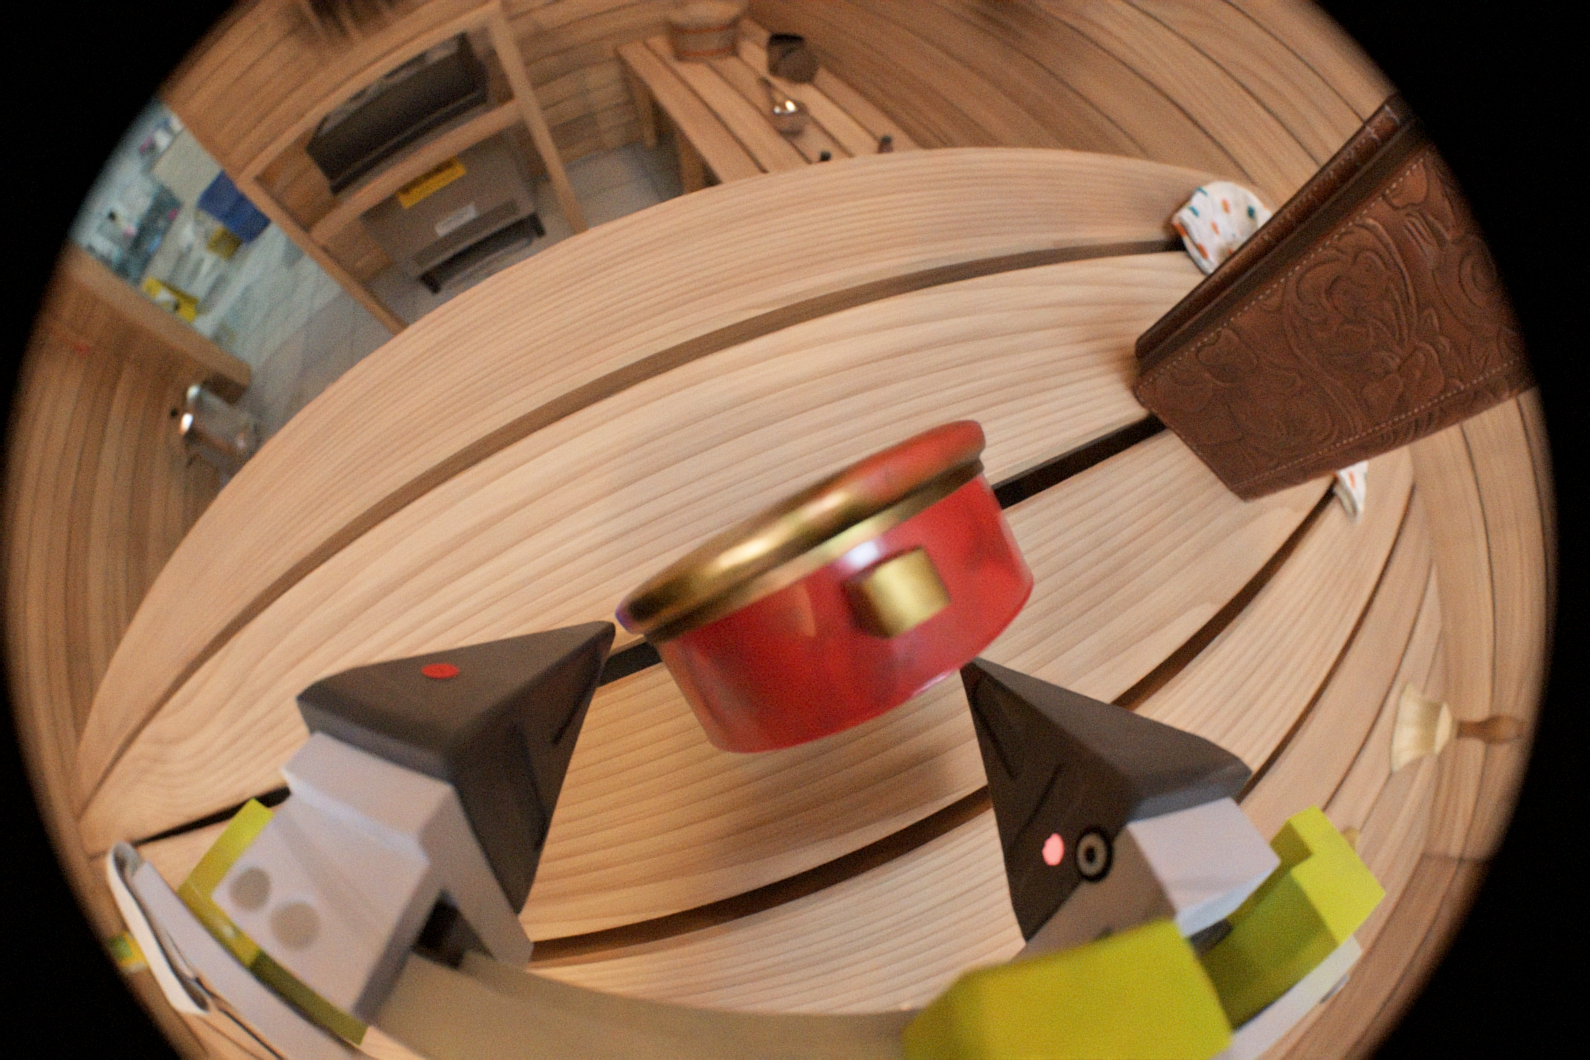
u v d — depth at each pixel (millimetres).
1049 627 151
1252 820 137
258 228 1284
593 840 138
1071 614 152
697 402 161
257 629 144
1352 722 143
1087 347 169
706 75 793
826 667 68
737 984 130
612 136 1218
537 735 60
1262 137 179
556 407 170
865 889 137
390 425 159
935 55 529
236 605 145
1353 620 153
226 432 907
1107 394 166
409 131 602
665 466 157
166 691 137
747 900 149
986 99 524
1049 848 53
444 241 1001
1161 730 56
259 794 143
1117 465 161
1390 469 175
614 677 1018
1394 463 176
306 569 162
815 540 64
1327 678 155
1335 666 156
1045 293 173
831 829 140
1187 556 156
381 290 1191
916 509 68
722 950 132
